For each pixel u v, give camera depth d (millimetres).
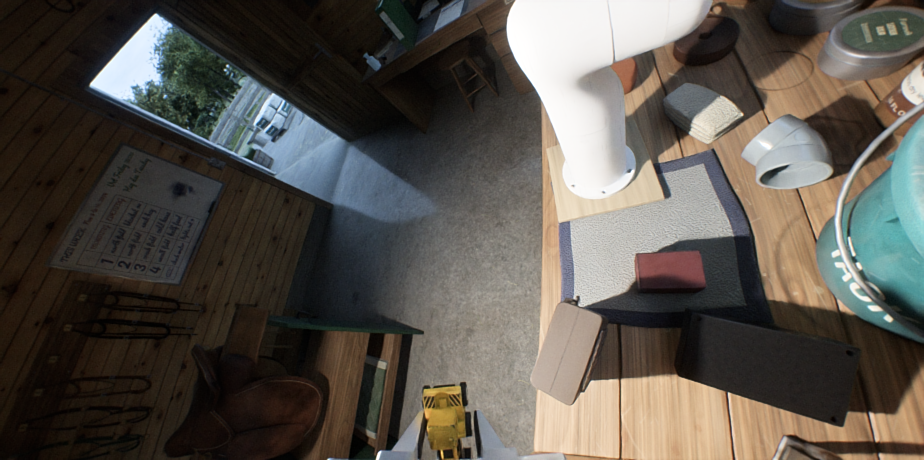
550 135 524
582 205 425
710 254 312
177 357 1675
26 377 1074
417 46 1505
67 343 1222
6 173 1086
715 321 249
